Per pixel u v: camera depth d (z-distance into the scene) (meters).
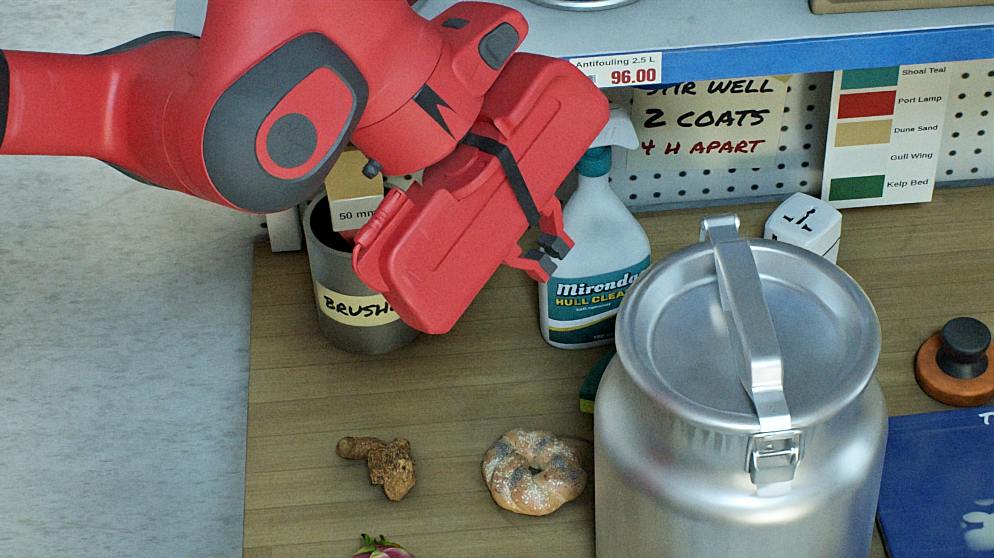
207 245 1.942
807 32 1.453
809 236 1.801
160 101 1.124
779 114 1.863
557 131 1.253
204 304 2.003
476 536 1.651
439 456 1.716
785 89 1.841
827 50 1.453
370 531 1.660
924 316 1.814
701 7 1.480
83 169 1.859
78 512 2.233
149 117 1.132
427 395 1.769
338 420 1.752
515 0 1.497
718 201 1.949
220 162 1.086
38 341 2.025
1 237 1.915
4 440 2.133
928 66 1.748
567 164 1.263
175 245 1.939
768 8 1.476
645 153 1.887
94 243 1.929
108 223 1.911
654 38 1.455
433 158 1.177
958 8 1.466
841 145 1.809
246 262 1.963
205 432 2.147
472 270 1.236
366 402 1.766
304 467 1.714
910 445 1.677
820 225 1.810
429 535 1.654
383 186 1.783
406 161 1.179
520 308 1.843
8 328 2.007
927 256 1.871
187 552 2.301
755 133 1.878
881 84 1.759
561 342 1.790
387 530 1.660
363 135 1.170
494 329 1.825
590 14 1.480
